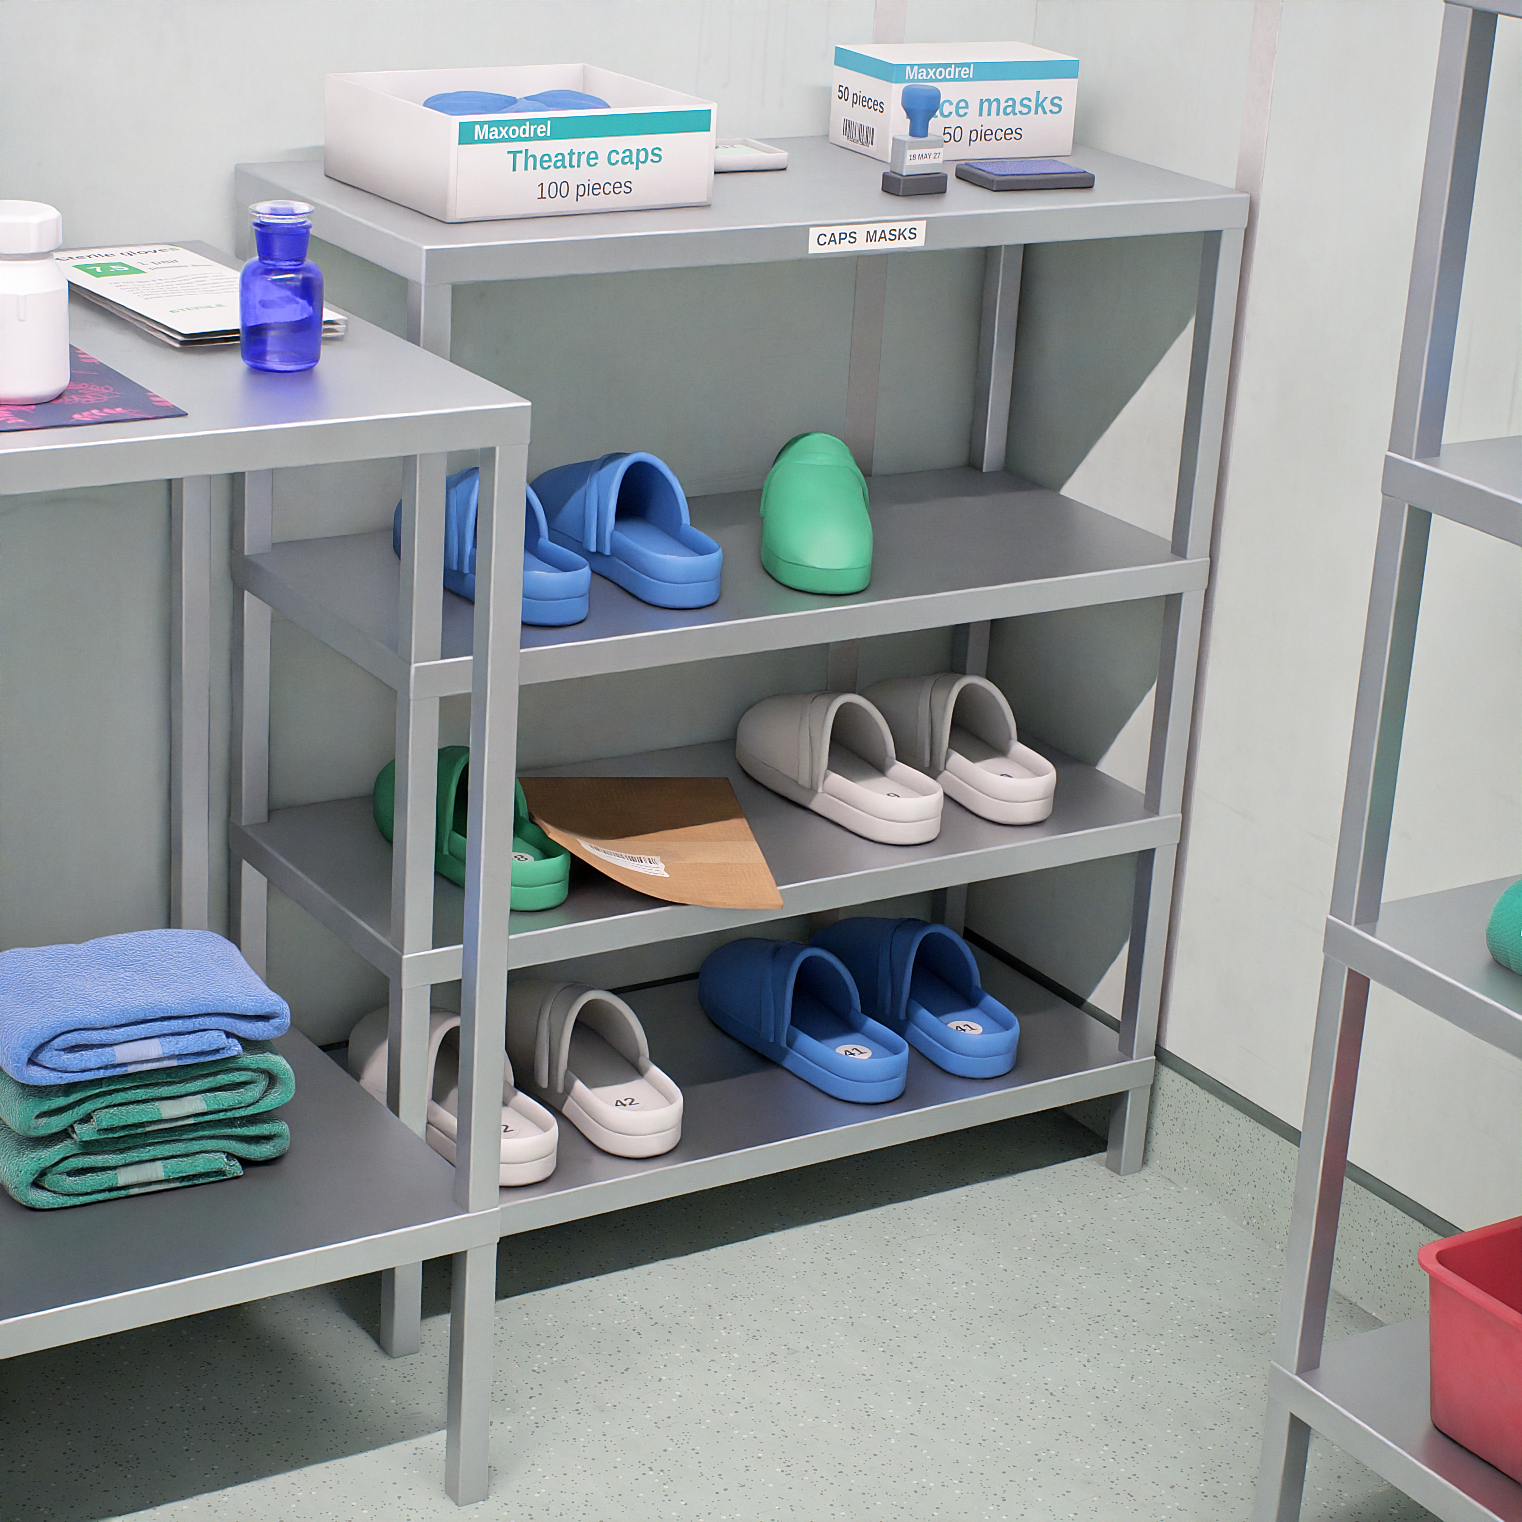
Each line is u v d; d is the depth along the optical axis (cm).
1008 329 319.4
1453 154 217.3
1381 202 279.2
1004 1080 310.1
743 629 275.9
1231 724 304.3
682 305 303.7
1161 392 306.3
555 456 301.7
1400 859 288.0
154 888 293.9
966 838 299.7
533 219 260.9
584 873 286.7
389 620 269.9
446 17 282.3
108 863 290.7
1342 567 289.2
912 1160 320.7
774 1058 310.0
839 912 336.1
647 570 276.6
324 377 235.4
